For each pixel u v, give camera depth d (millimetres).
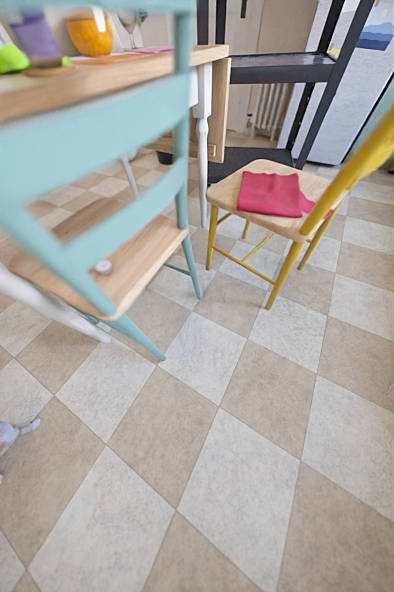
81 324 605
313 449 573
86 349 784
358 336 769
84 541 488
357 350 737
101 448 596
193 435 605
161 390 684
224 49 598
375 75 1149
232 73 818
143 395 677
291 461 560
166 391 681
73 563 468
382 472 539
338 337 770
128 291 409
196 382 694
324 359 723
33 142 142
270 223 530
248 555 465
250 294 908
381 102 1263
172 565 461
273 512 503
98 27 469
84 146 170
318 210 426
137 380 707
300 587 435
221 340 783
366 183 1457
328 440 584
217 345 771
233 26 1679
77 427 630
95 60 446
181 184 374
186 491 533
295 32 1536
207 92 673
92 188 1592
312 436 591
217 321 833
